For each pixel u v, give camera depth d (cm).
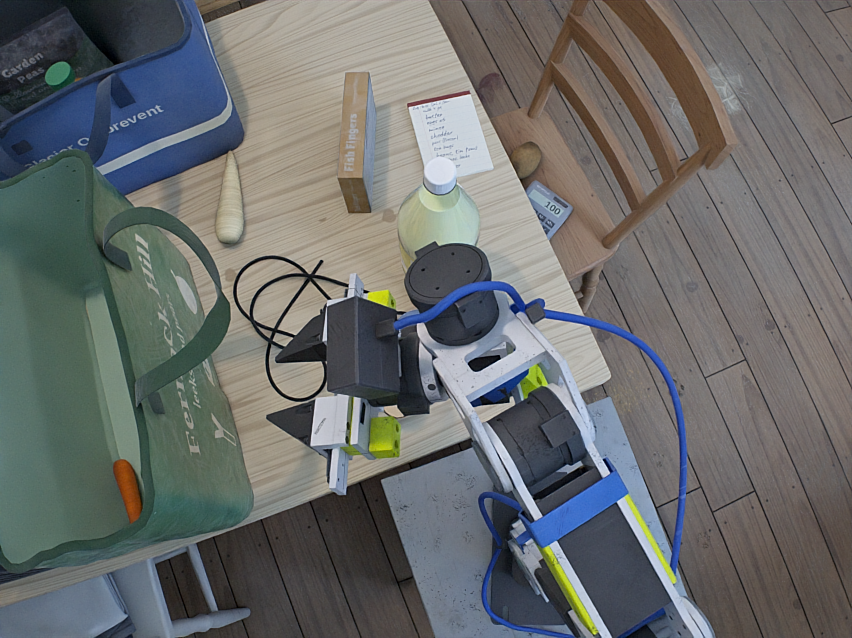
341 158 89.0
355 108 91.0
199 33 89.9
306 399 92.1
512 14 198.4
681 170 100.3
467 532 87.7
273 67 107.4
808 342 169.2
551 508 44.4
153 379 57.4
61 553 54.7
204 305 96.6
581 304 163.7
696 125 95.7
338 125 104.1
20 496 64.1
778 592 152.2
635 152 184.9
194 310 90.9
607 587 43.5
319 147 103.1
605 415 91.5
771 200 180.4
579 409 44.7
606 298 173.5
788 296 172.7
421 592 85.7
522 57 194.0
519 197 100.2
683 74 94.6
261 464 90.3
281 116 104.8
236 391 93.1
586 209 131.8
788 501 158.2
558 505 44.5
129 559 86.9
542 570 65.1
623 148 185.2
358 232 99.1
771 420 163.9
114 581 114.0
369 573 156.3
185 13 77.7
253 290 97.0
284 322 95.7
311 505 160.9
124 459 89.0
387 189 100.9
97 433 88.6
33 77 87.7
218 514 72.9
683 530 157.3
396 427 54.3
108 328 95.6
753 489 159.4
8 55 82.1
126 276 68.3
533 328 46.3
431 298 44.5
